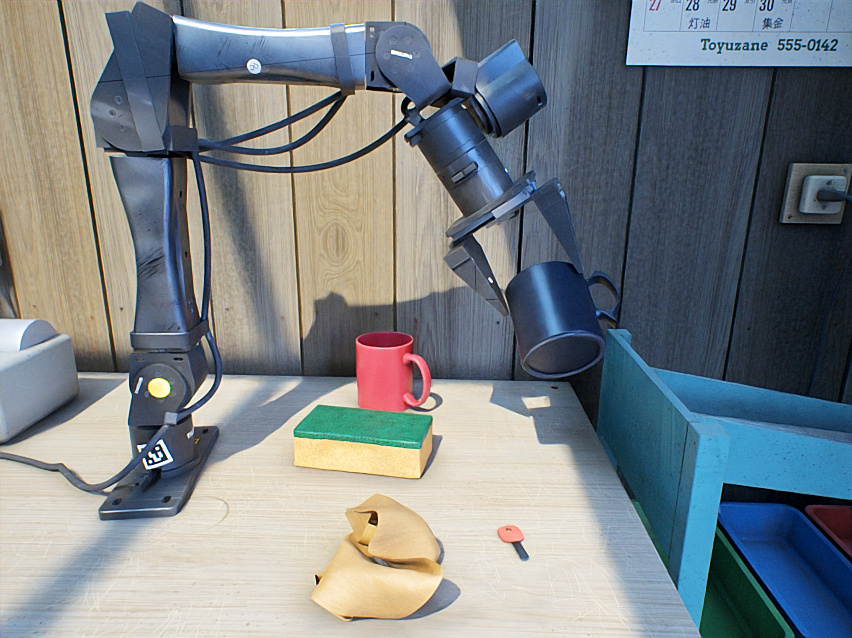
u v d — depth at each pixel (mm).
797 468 699
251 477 684
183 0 844
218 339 985
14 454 712
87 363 1001
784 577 883
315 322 975
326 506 631
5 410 735
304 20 848
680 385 832
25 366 768
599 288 950
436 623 479
